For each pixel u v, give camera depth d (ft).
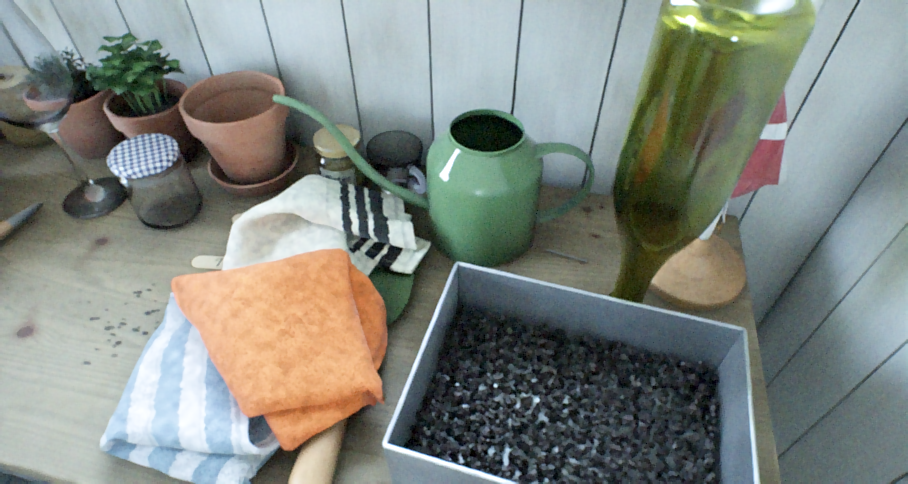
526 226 1.778
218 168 2.116
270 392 1.293
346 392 1.343
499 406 1.460
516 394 1.479
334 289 1.493
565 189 2.122
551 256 1.878
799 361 2.078
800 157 1.861
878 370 1.607
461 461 1.373
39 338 1.619
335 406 1.345
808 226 2.055
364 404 1.371
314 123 2.258
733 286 1.736
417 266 1.837
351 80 2.063
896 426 1.489
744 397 1.279
